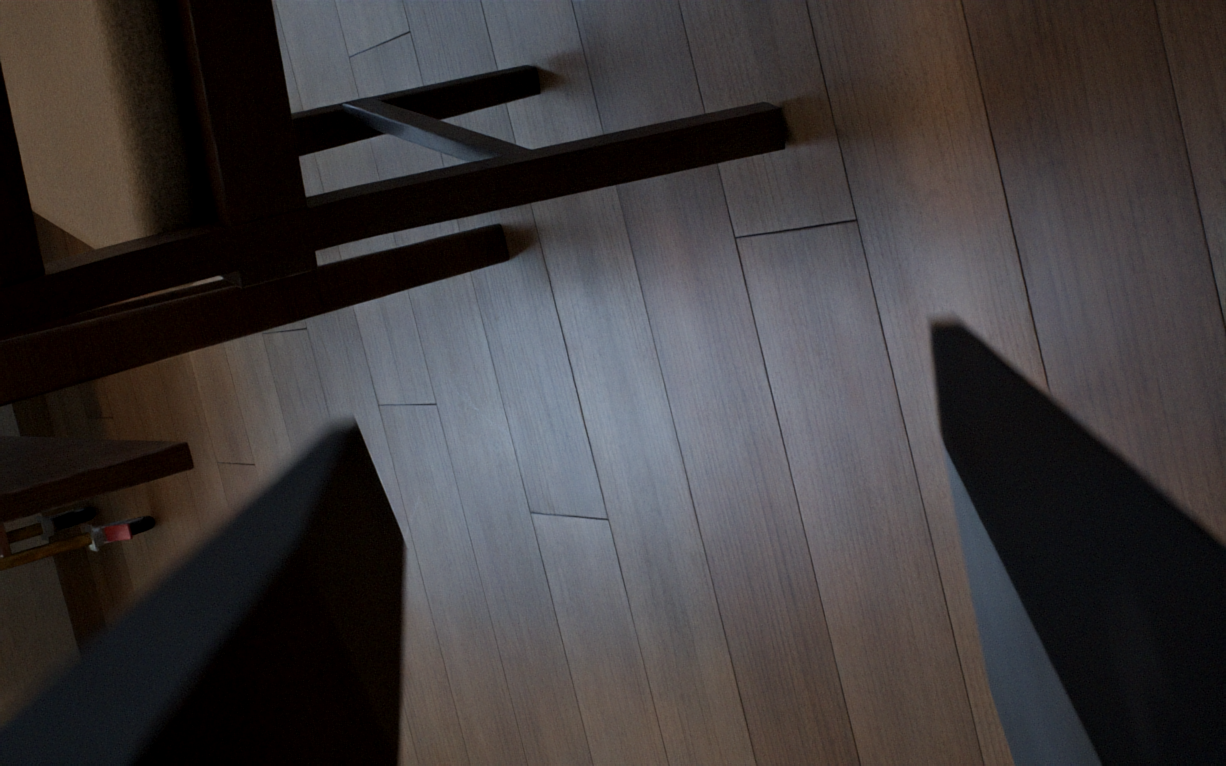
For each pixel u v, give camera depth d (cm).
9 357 216.3
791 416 194.9
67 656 453.5
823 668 201.3
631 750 242.9
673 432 215.1
